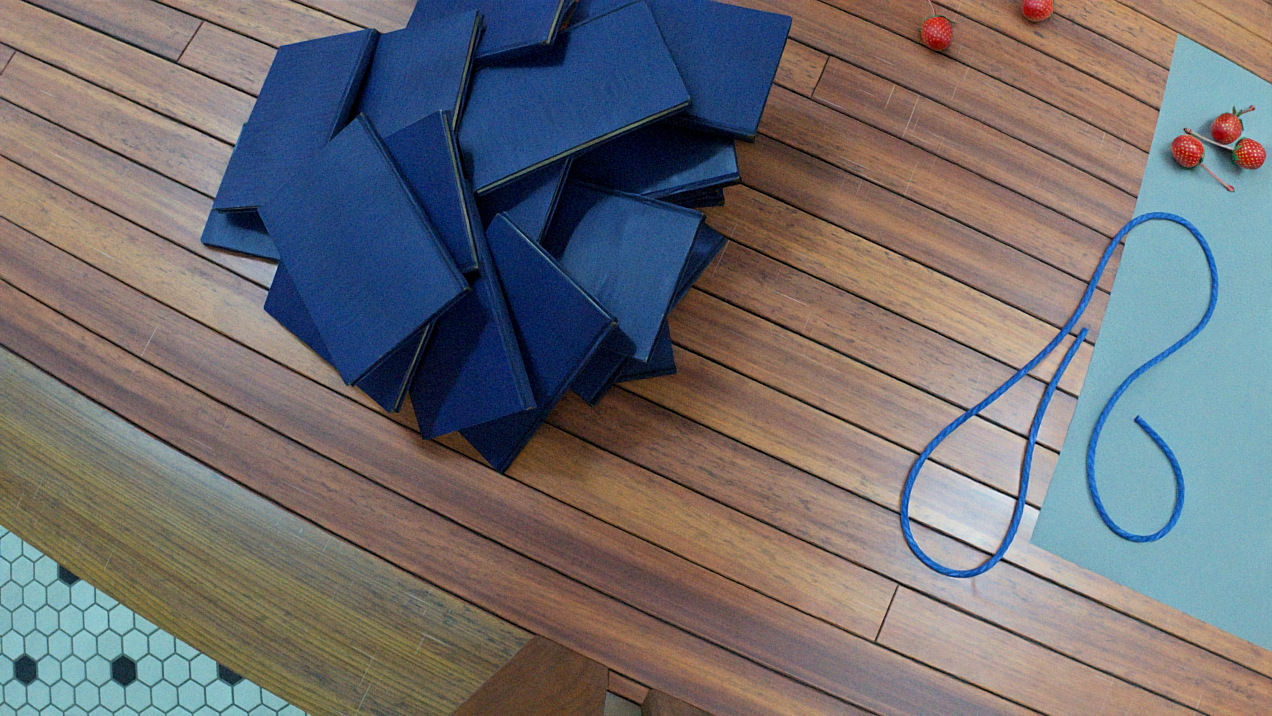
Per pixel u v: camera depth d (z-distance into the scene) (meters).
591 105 0.728
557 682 0.576
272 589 0.767
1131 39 0.908
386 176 0.726
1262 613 0.771
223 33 0.897
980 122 0.884
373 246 0.722
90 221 0.849
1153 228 0.857
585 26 0.767
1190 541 0.787
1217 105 0.892
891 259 0.847
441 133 0.706
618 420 0.810
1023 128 0.880
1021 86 0.891
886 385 0.819
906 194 0.862
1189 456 0.805
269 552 0.775
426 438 0.781
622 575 0.780
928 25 0.874
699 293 0.837
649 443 0.806
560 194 0.778
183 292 0.833
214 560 0.772
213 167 0.862
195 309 0.829
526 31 0.751
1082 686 0.758
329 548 0.779
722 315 0.833
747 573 0.781
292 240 0.750
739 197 0.859
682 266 0.728
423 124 0.716
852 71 0.891
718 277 0.841
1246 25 0.918
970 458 0.805
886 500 0.796
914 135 0.876
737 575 0.781
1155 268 0.848
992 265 0.847
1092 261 0.849
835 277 0.842
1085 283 0.845
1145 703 0.754
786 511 0.793
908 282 0.842
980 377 0.822
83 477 0.786
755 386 0.818
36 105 0.879
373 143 0.736
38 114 0.877
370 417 0.808
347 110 0.799
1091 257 0.850
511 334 0.716
